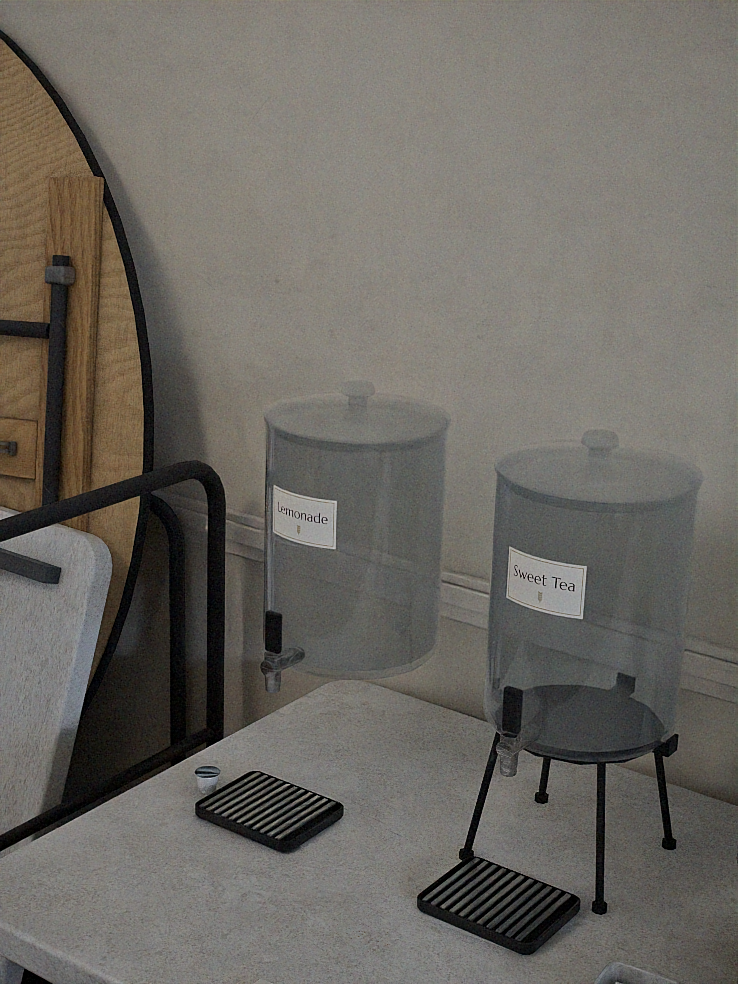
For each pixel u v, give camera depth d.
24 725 2.343
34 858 1.855
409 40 2.103
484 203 2.092
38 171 2.465
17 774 2.342
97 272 2.393
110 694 2.763
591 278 2.025
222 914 1.757
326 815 1.961
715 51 1.861
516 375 2.124
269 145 2.281
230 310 2.397
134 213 2.467
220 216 2.365
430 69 2.094
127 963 1.666
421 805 2.000
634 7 1.908
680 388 1.987
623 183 1.968
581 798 2.030
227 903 1.778
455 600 2.246
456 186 2.112
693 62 1.880
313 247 2.276
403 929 1.740
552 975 1.668
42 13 2.484
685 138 1.908
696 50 1.875
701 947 1.725
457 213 2.120
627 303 2.003
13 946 1.723
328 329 2.294
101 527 2.419
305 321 2.316
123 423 2.385
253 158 2.303
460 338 2.163
